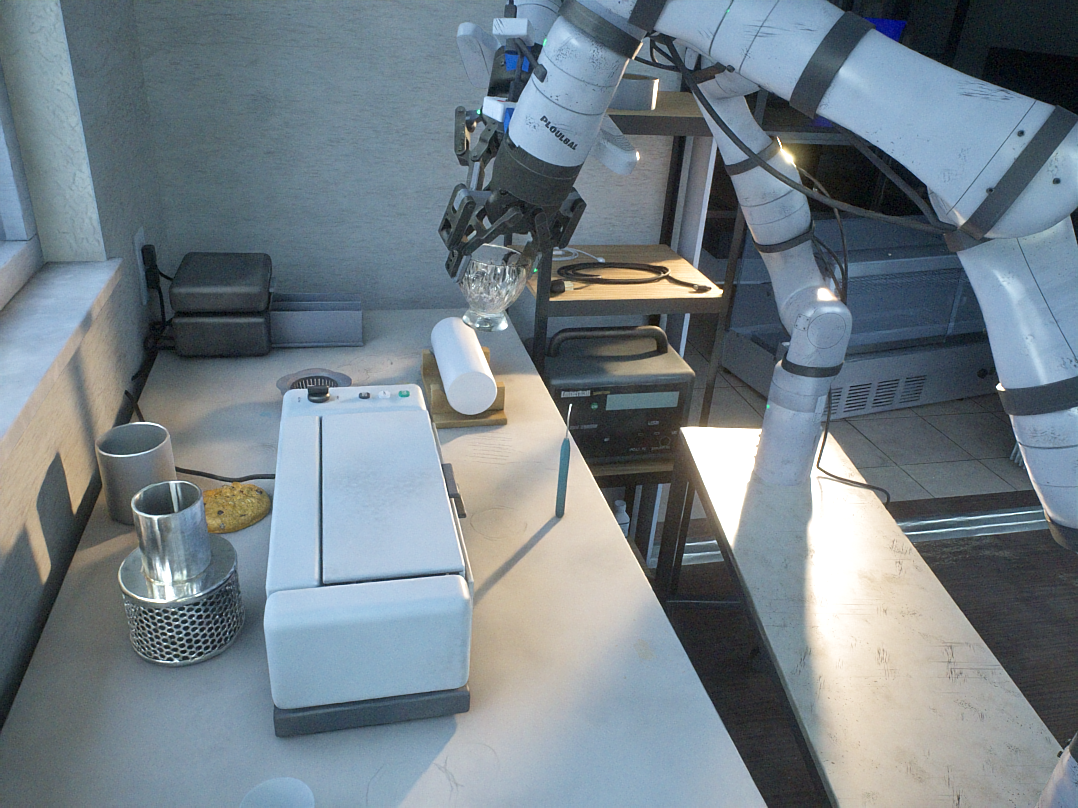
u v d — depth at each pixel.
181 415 1.200
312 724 0.709
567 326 1.890
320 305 1.458
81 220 1.143
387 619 0.673
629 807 0.673
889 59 0.546
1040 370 0.586
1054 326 0.587
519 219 0.765
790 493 1.372
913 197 0.606
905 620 1.107
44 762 0.677
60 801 0.647
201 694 0.750
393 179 1.651
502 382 1.243
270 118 1.549
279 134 1.566
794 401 1.323
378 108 1.583
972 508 2.488
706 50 0.604
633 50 0.652
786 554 1.222
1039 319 0.593
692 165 1.745
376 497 0.810
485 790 0.679
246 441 1.146
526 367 1.418
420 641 0.691
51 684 0.749
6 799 0.646
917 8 5.233
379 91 1.569
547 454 1.164
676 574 1.841
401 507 0.797
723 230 3.778
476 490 1.073
